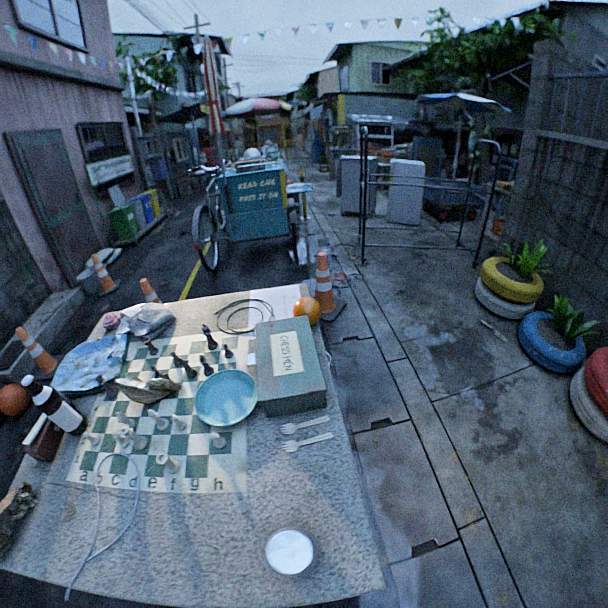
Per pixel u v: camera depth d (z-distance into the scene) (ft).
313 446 1.408
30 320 5.420
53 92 5.399
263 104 16.230
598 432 2.622
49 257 6.688
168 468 1.190
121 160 10.827
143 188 14.607
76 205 8.000
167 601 0.624
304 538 0.743
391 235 9.895
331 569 0.833
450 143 22.491
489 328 5.308
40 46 4.047
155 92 16.857
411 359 4.830
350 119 22.036
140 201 11.512
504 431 3.330
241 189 6.674
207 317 2.452
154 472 1.200
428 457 3.245
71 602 1.209
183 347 2.111
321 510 1.092
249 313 2.479
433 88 19.928
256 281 7.435
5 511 0.610
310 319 2.151
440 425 3.634
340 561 0.865
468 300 6.269
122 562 0.724
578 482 2.271
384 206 13.361
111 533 0.835
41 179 5.757
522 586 1.475
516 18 7.306
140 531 0.890
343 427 1.509
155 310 2.360
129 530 0.878
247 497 1.145
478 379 4.263
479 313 5.814
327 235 10.039
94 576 0.620
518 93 12.185
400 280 7.164
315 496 1.158
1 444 2.629
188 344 2.142
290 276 7.568
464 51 11.246
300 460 1.336
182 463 1.277
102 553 0.730
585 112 3.983
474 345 4.974
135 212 11.137
